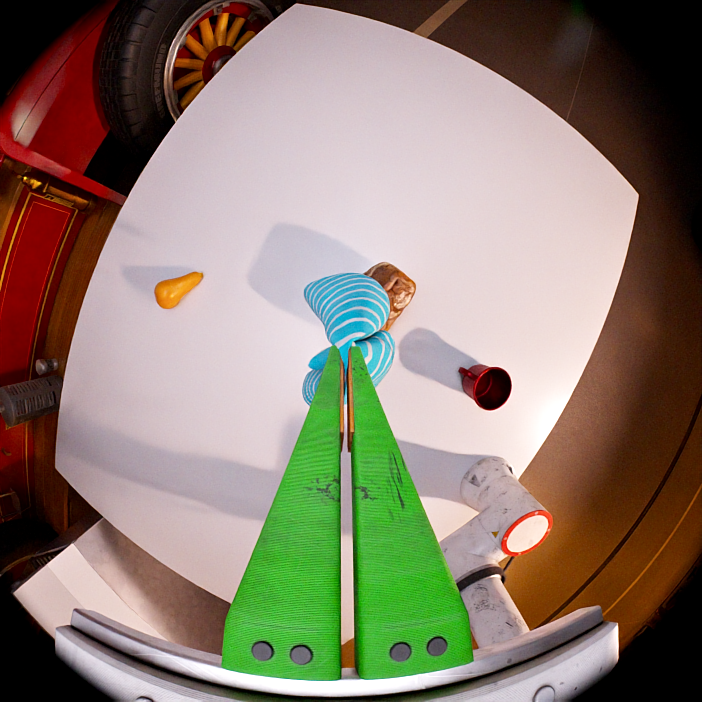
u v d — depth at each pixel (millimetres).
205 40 595
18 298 662
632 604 1539
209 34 574
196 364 606
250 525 643
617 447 1346
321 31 506
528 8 1005
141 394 620
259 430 614
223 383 607
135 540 679
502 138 526
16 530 664
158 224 578
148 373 614
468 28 1102
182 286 549
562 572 1460
